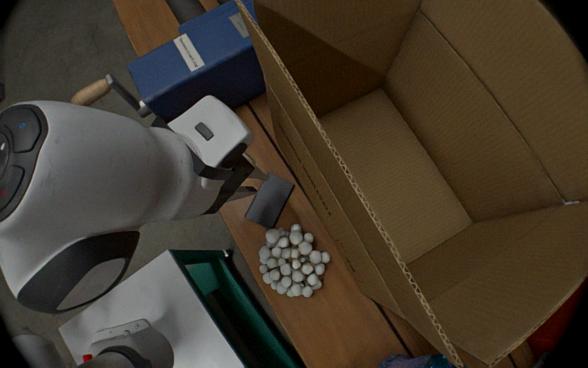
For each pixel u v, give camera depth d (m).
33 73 1.659
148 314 0.649
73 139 0.142
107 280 0.210
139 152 0.182
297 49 0.365
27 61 1.695
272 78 0.307
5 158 0.125
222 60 0.466
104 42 1.690
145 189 0.188
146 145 0.191
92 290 0.205
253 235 0.539
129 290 0.666
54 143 0.133
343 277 0.512
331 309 0.498
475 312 0.227
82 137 0.147
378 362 0.469
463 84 0.394
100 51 1.670
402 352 0.472
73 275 0.172
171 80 0.456
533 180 0.349
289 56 0.370
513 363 0.453
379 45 0.447
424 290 0.333
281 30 0.326
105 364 0.444
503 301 0.217
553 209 0.320
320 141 0.223
